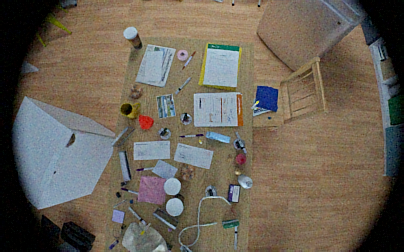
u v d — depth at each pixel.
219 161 1.010
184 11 2.033
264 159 1.737
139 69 1.101
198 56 1.122
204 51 1.128
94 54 1.938
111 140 1.435
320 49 1.390
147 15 2.026
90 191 1.461
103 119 1.805
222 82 1.066
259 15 2.026
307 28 1.329
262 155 1.744
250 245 1.596
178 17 2.017
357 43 1.981
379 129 1.789
